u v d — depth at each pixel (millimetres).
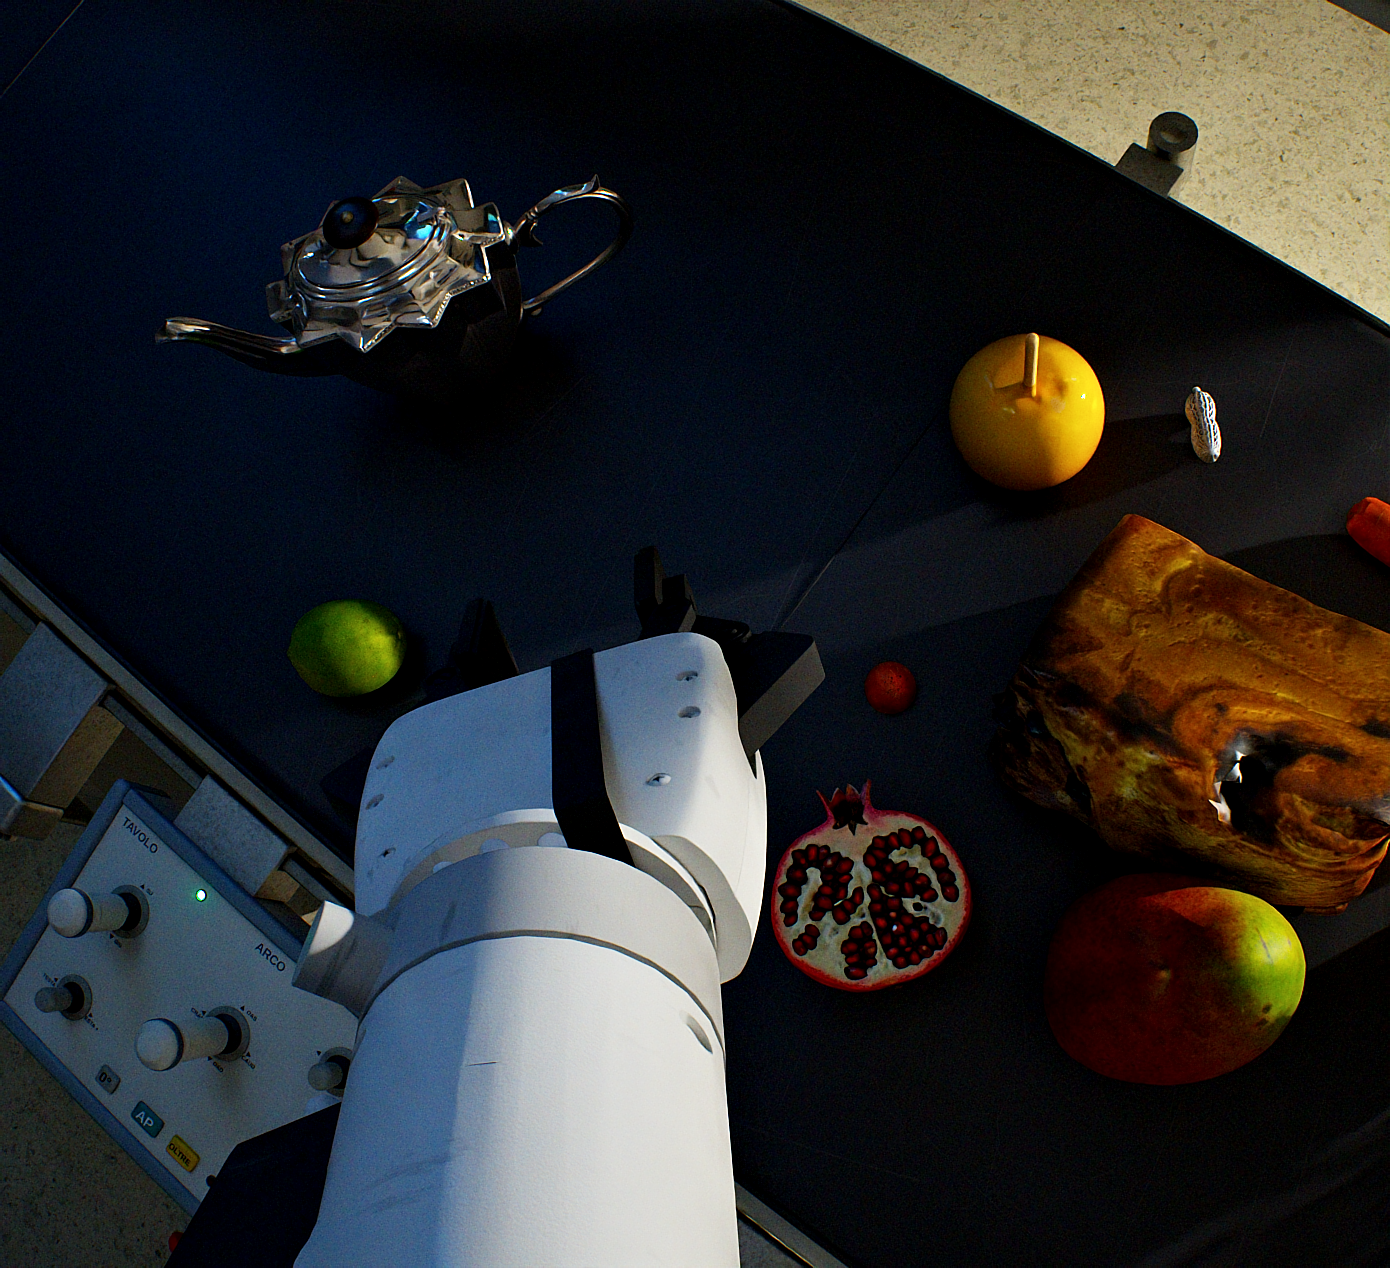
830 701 788
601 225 888
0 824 941
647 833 310
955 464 809
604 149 902
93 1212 1689
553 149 909
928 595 793
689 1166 234
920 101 872
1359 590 750
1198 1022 595
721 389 846
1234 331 799
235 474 891
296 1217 240
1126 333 810
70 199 977
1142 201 832
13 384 944
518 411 866
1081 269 825
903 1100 729
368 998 277
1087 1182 702
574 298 878
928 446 814
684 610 416
